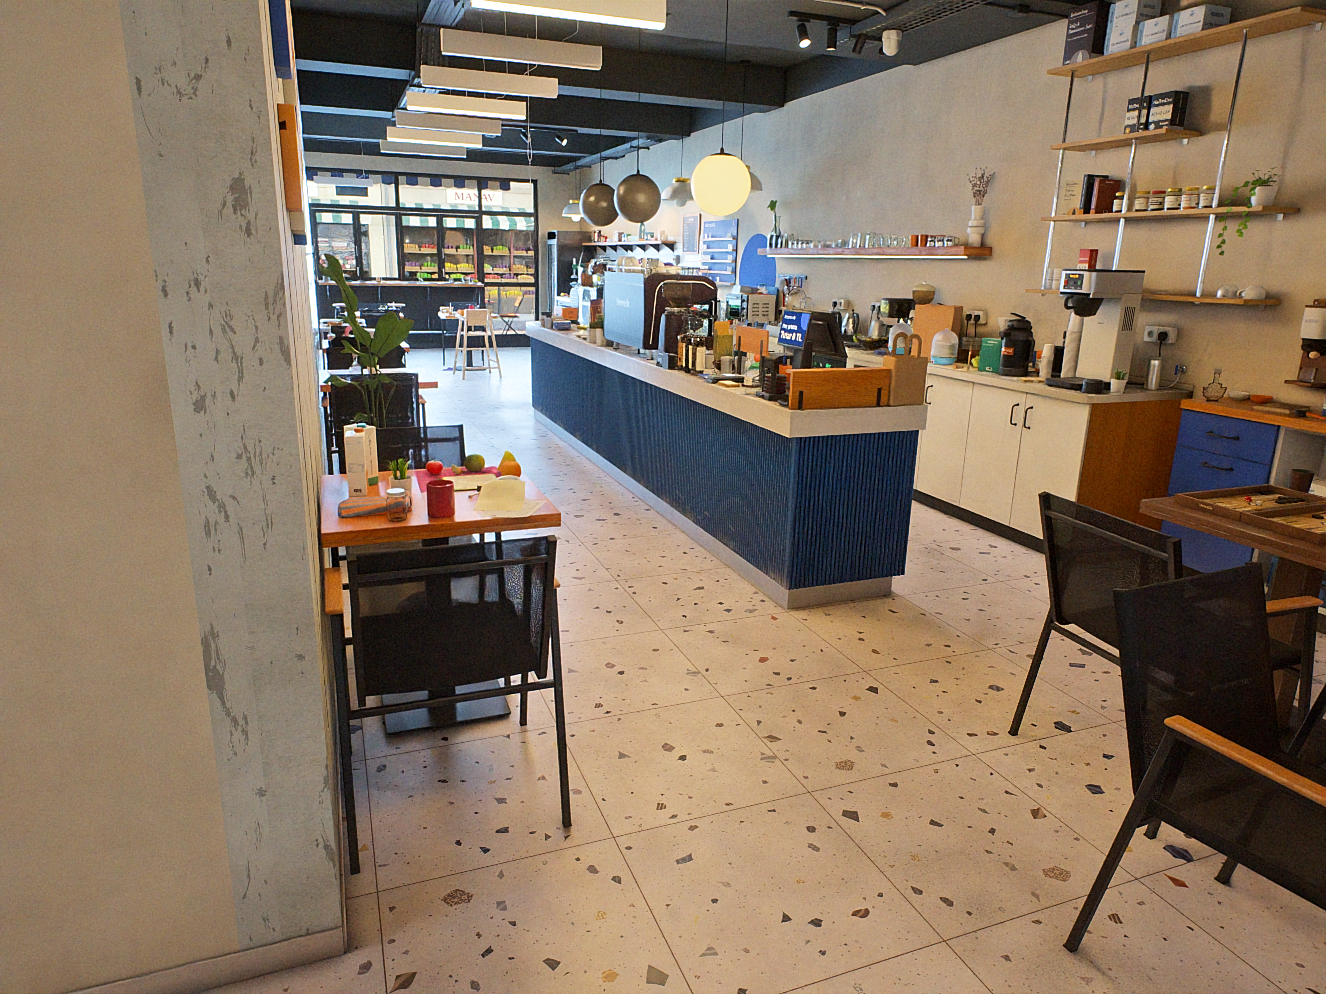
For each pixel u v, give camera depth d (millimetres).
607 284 5728
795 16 5004
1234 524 2637
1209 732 1616
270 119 1486
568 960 1878
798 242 7614
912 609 3848
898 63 6227
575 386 6754
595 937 1944
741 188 4656
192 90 1397
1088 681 3212
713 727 2832
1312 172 3847
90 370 1442
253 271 1494
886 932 1979
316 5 6299
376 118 10961
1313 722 1935
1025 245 5431
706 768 2602
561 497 5521
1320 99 3795
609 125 9706
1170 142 4468
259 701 1682
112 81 1356
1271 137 3999
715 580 4142
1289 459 3796
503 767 2583
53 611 1512
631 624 3619
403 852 2206
